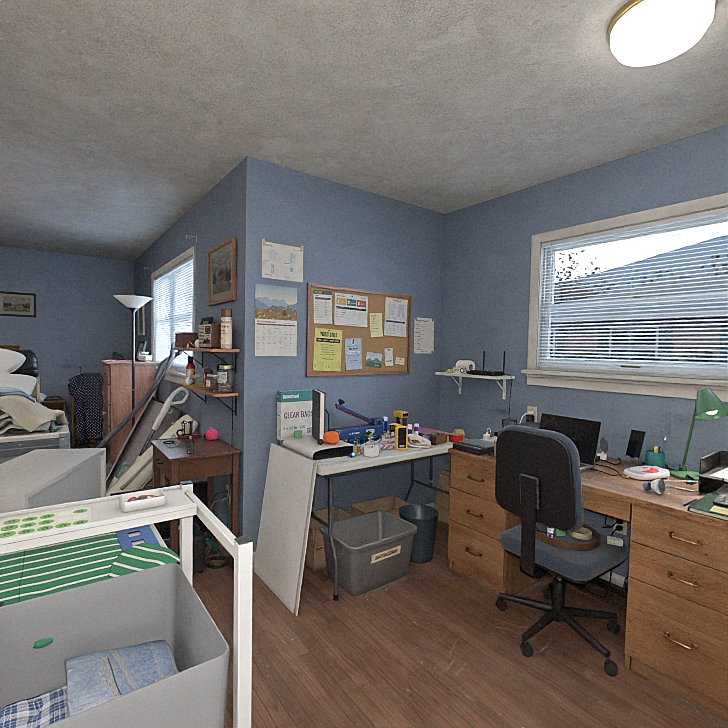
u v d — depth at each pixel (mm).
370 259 3039
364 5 1368
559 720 1546
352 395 2997
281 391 2577
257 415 2587
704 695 1596
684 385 2147
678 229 2258
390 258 3146
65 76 1760
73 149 2428
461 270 3331
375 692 1660
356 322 2972
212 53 1608
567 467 1712
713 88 1749
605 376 2433
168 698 675
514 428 1910
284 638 1960
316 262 2781
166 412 3391
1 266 4867
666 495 1781
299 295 2719
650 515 1713
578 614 2025
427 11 1387
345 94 1855
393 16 1412
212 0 1359
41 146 2396
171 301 4049
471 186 2867
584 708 1600
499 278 3052
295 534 2221
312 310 2767
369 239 3026
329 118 2053
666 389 2219
